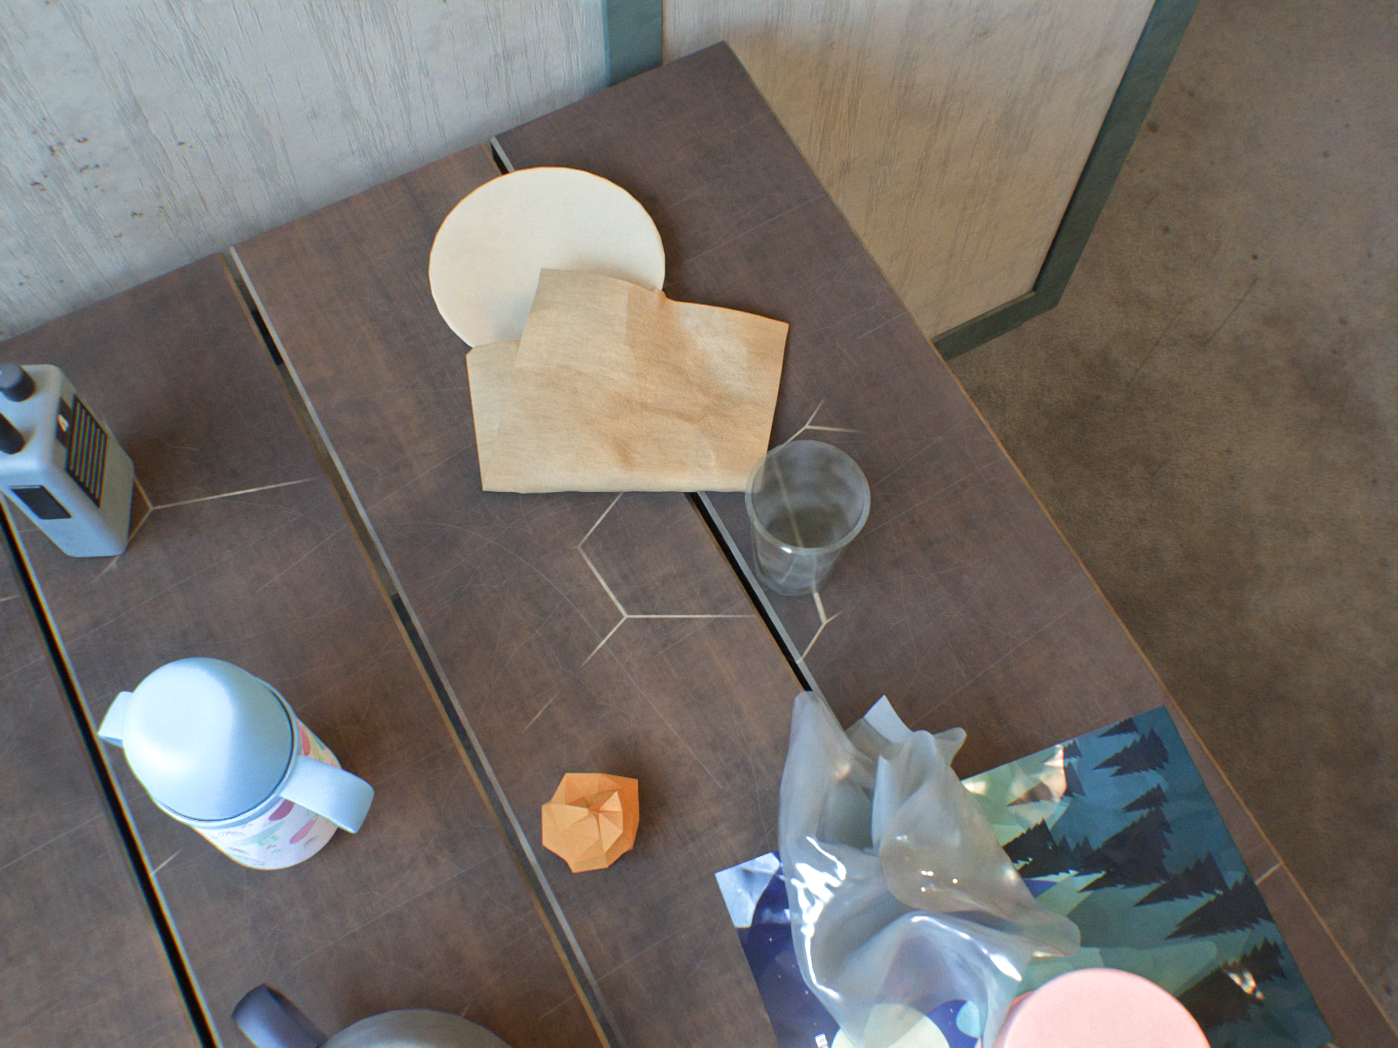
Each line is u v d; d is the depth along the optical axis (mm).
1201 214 1793
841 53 1084
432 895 747
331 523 822
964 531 828
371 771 770
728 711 785
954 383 863
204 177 870
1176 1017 642
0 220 820
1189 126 1843
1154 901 752
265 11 787
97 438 767
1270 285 1757
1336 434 1683
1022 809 768
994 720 787
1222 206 1798
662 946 739
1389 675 1575
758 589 813
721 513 829
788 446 845
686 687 790
